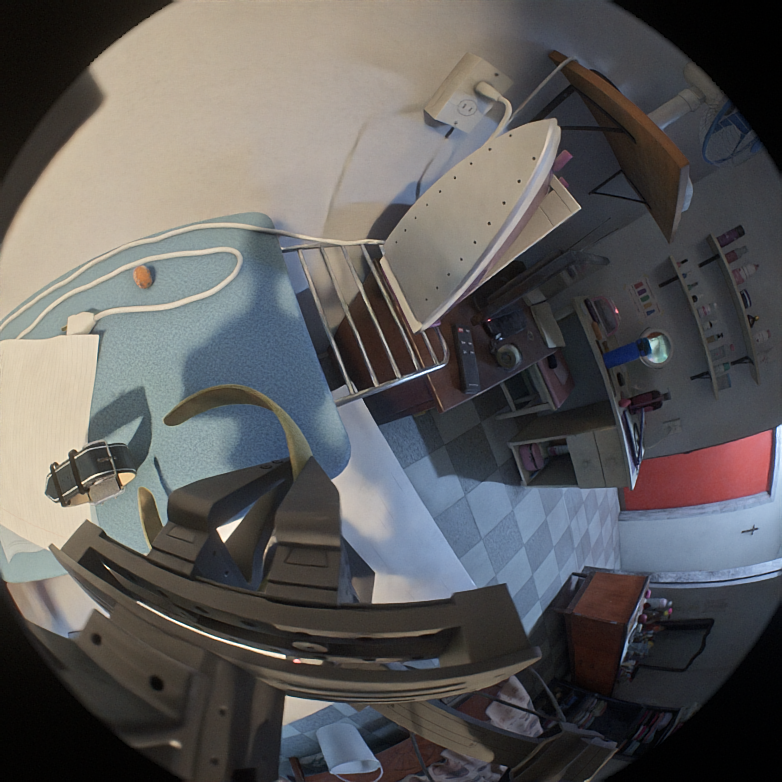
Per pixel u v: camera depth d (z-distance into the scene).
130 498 0.132
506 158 0.129
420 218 0.221
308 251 0.463
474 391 0.563
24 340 0.075
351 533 0.346
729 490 0.923
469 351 0.573
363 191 0.362
